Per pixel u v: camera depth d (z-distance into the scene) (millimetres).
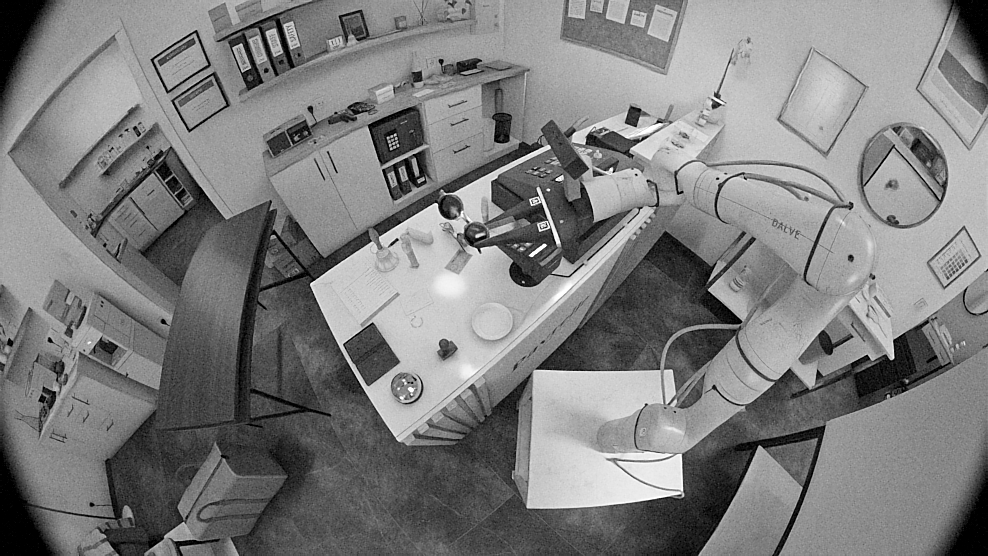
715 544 728
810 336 206
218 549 664
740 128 1187
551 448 654
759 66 874
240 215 1199
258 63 889
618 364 1556
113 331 734
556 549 976
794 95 802
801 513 431
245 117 1156
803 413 1203
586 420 695
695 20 977
